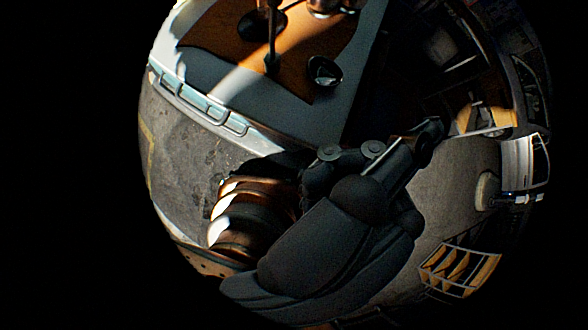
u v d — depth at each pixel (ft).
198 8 0.419
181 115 2.330
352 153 0.241
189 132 2.399
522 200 4.308
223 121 0.666
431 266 4.031
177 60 0.372
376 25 0.858
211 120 0.632
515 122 2.146
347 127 1.736
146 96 1.536
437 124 0.208
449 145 5.635
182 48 0.385
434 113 4.267
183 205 1.897
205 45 0.445
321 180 0.212
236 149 2.879
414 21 6.662
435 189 4.895
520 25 13.477
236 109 0.489
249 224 1.100
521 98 4.359
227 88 0.483
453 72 4.059
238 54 0.513
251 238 0.954
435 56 6.586
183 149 2.247
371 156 0.233
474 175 6.372
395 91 2.178
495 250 9.058
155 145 1.721
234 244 0.738
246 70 0.524
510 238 7.346
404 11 6.549
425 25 7.094
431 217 4.625
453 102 3.651
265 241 1.067
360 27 0.799
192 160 2.328
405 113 2.009
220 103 0.469
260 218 1.216
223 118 0.665
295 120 0.572
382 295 3.236
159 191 1.482
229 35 0.503
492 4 23.625
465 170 5.976
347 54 0.721
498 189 7.353
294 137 0.560
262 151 2.695
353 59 0.729
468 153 6.305
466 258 3.163
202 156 2.477
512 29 16.151
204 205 2.221
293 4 0.660
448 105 3.539
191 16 0.399
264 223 1.180
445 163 5.344
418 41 6.243
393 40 5.476
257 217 1.198
